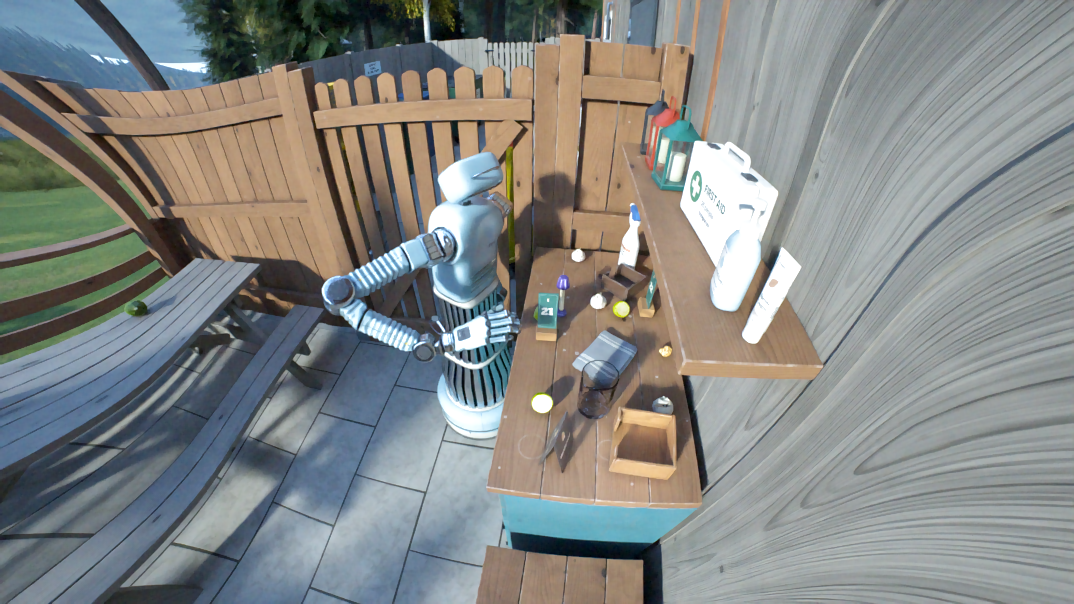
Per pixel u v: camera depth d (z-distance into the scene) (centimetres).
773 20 59.2
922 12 33.6
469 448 179.4
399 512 150.0
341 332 246.2
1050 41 26.5
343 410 194.8
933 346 29.4
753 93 71.2
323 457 169.6
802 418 48.9
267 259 212.7
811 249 52.6
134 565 93.3
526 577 91.3
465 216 113.2
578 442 89.5
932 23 32.6
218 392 195.7
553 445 74.9
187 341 136.2
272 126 151.9
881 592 32.5
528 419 95.3
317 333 244.8
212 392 195.0
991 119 27.7
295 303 236.2
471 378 159.7
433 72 130.7
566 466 84.2
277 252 207.0
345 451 173.9
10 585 124.1
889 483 32.1
